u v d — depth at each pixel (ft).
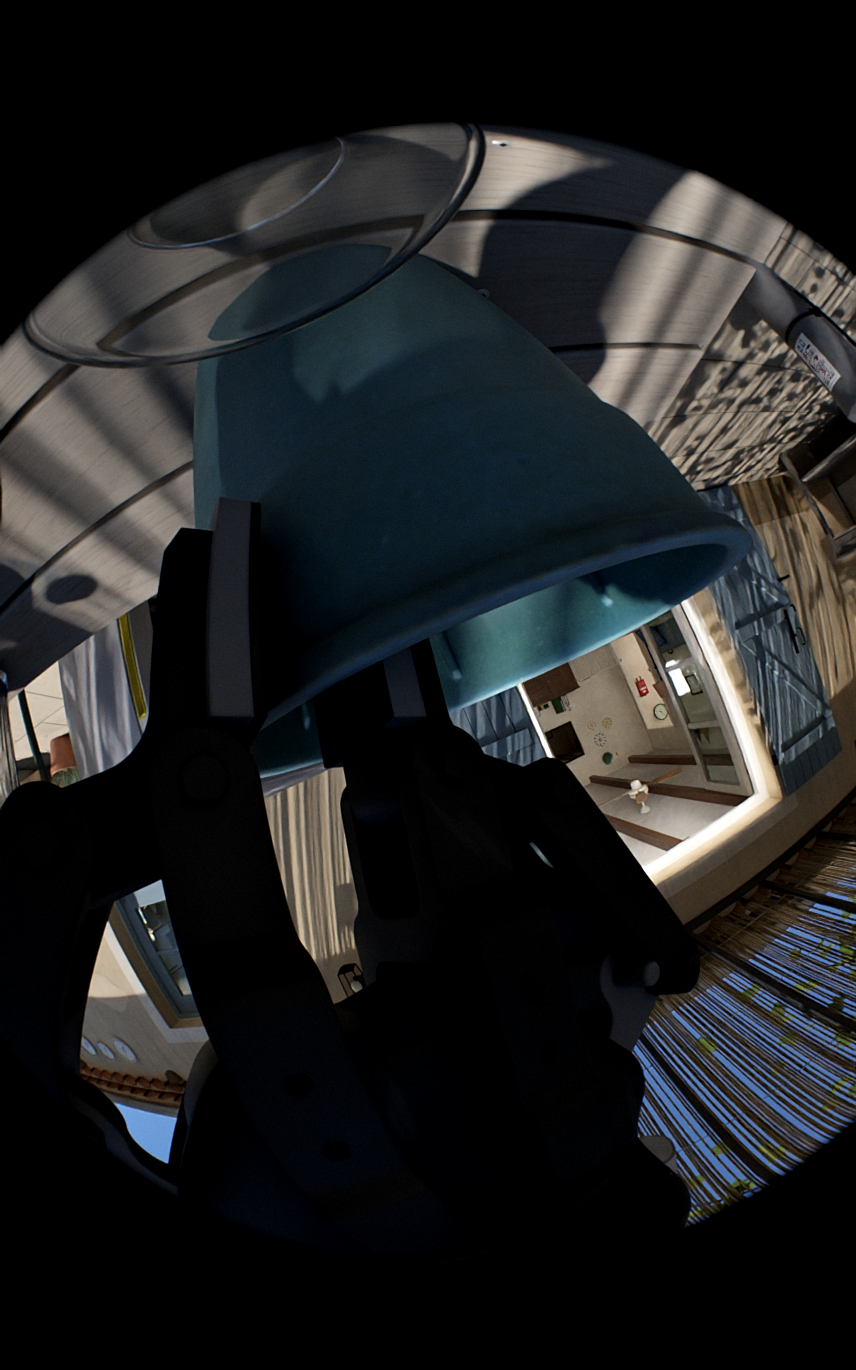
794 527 8.830
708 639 8.858
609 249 0.377
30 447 0.301
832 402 5.056
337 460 0.209
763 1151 1.517
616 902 0.212
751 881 7.558
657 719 26.165
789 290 1.574
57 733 6.152
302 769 2.408
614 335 0.607
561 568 0.170
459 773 0.184
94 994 6.439
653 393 0.836
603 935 0.223
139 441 0.451
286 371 0.244
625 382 0.773
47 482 0.383
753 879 7.578
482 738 7.596
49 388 0.254
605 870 0.217
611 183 0.215
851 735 8.233
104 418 0.367
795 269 1.639
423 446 0.202
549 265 0.412
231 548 0.172
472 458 0.200
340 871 7.371
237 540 0.176
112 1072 5.969
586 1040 0.166
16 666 0.697
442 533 0.192
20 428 0.255
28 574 0.509
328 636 0.197
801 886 7.008
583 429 0.219
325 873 7.350
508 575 0.172
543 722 25.782
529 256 0.388
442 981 0.172
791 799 7.944
